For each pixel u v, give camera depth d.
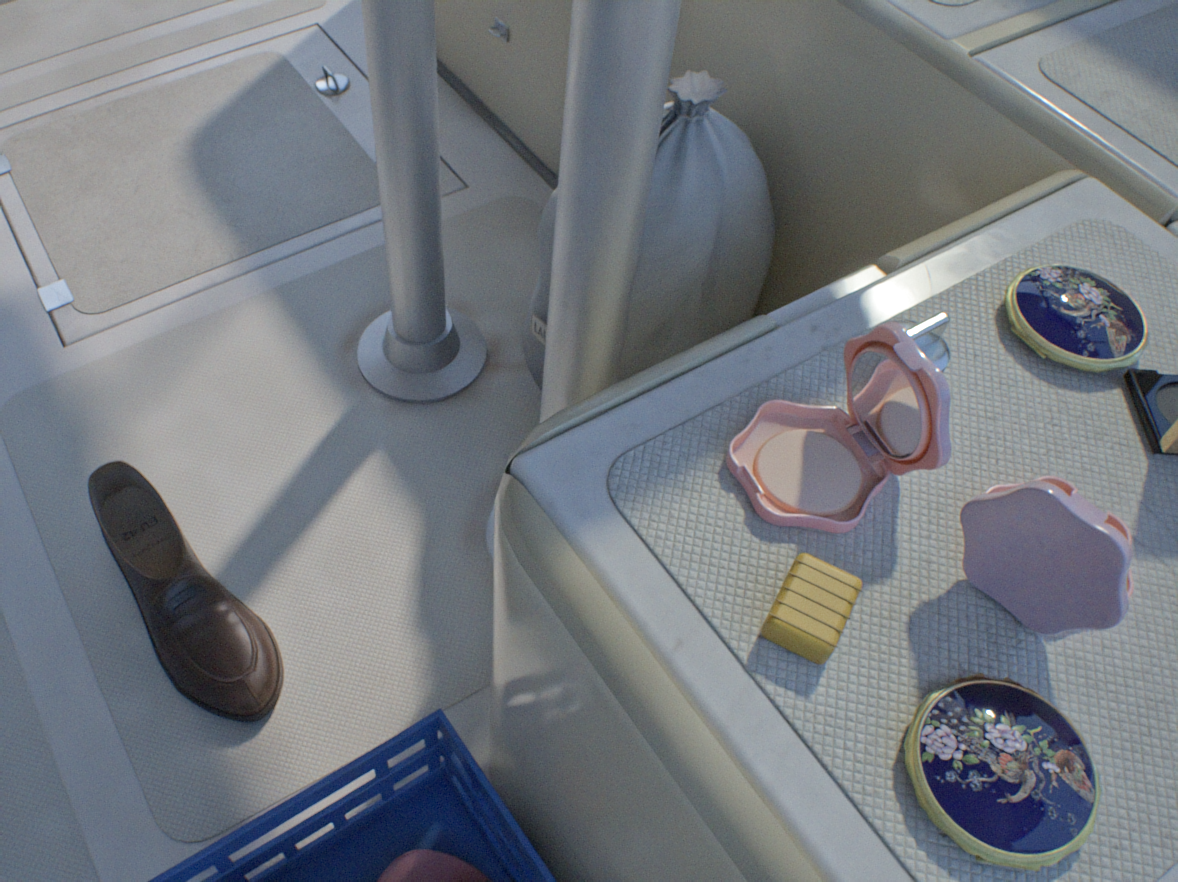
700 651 0.441
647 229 0.839
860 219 0.861
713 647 0.442
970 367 0.536
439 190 0.940
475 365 1.121
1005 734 0.396
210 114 1.406
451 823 0.831
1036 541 0.415
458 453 1.061
